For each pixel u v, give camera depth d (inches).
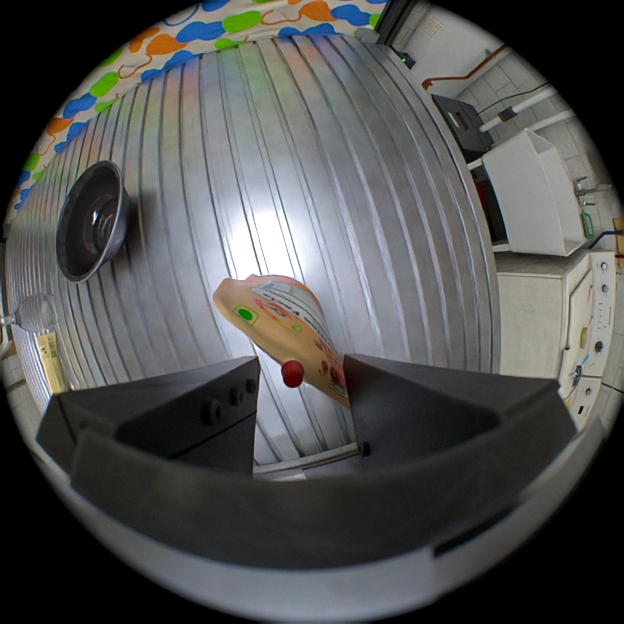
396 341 11.97
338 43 8.85
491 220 51.17
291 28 7.30
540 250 22.56
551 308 18.58
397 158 10.77
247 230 10.38
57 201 7.51
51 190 6.97
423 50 20.29
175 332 10.48
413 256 11.61
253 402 3.48
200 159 9.50
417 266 11.62
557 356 17.69
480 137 31.40
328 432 12.19
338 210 10.78
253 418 3.33
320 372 4.01
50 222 7.72
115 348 10.00
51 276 8.44
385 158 10.69
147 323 10.19
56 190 7.21
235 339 10.92
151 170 9.09
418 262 11.60
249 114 9.43
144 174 9.04
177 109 8.58
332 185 11.04
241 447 2.40
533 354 23.12
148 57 4.72
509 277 26.49
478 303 12.52
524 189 21.18
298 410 11.77
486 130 29.84
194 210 9.88
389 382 2.09
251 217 10.76
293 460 12.03
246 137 9.66
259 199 10.25
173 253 10.04
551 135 15.97
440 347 12.43
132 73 5.32
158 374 10.57
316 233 11.26
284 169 10.19
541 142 16.27
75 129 5.90
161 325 10.33
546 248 20.96
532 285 21.81
